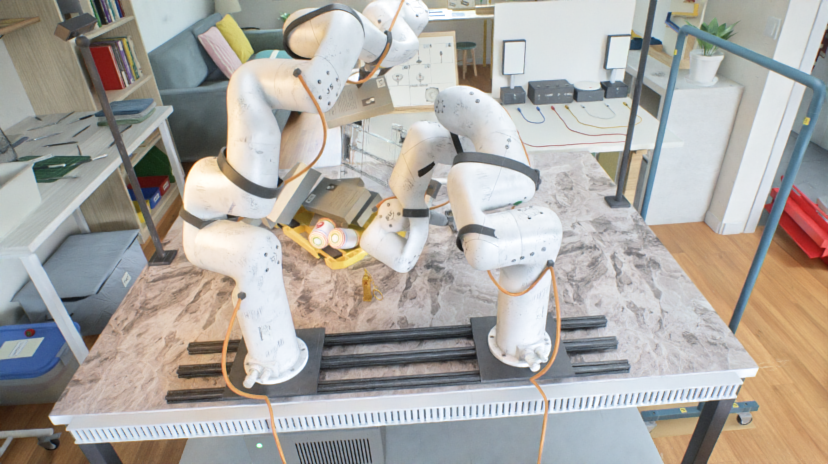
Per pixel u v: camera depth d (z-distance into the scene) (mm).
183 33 3871
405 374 1033
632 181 2098
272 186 865
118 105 2299
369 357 1048
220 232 874
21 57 2330
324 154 3843
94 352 1119
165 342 1137
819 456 1645
